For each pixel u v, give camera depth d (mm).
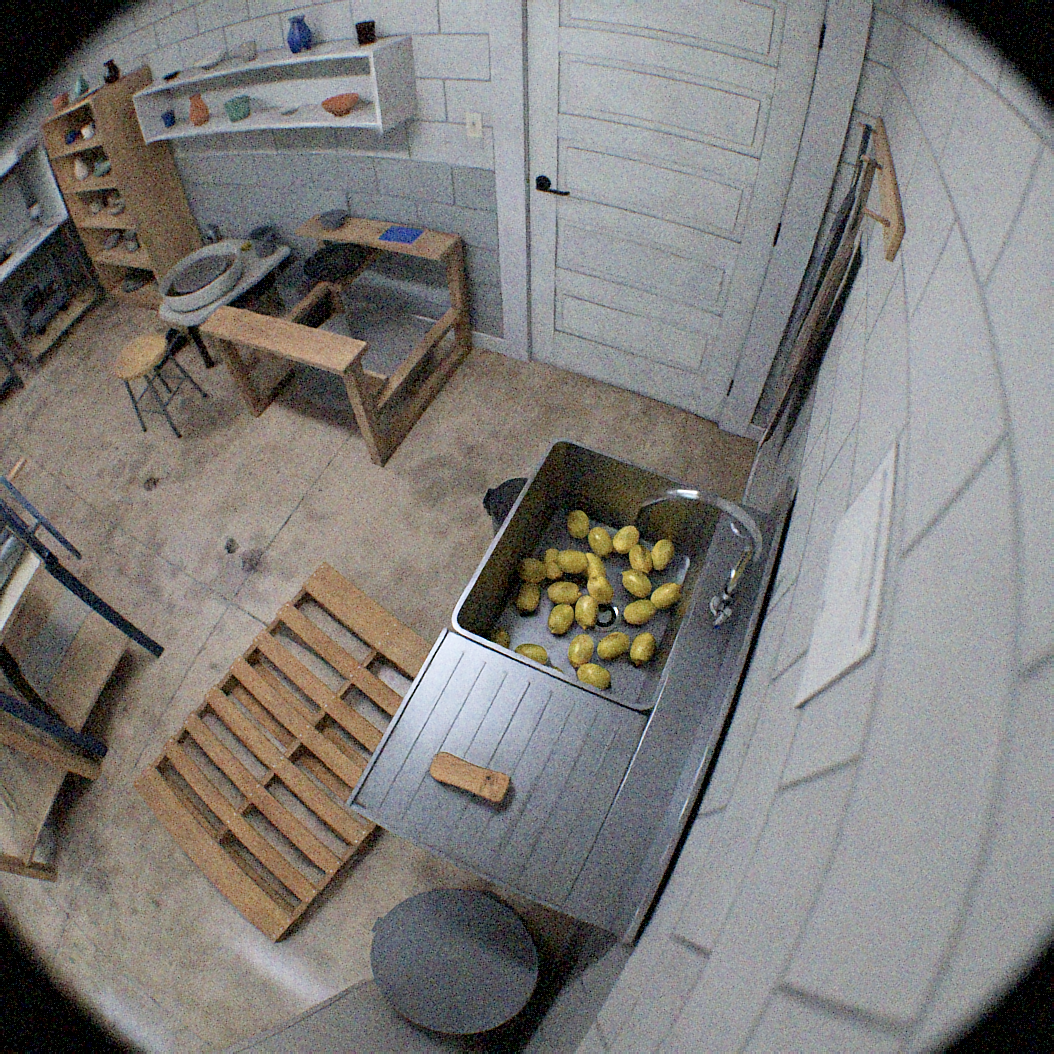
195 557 2365
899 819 312
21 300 3112
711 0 1191
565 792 1089
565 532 1708
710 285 2132
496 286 2616
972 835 222
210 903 1626
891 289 849
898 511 564
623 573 1597
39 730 1697
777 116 1448
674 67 1456
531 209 2185
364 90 1917
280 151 2341
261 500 2513
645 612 1521
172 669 2098
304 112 1982
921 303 653
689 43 1364
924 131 728
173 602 2252
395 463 2604
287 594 2280
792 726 654
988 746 249
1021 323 341
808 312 1717
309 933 1610
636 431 2687
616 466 1504
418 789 1091
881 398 766
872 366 874
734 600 1202
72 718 1741
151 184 2514
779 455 1827
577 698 1188
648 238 2079
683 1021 442
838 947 288
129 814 1768
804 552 987
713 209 1857
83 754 1871
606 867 1003
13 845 1409
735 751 881
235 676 2025
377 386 2413
